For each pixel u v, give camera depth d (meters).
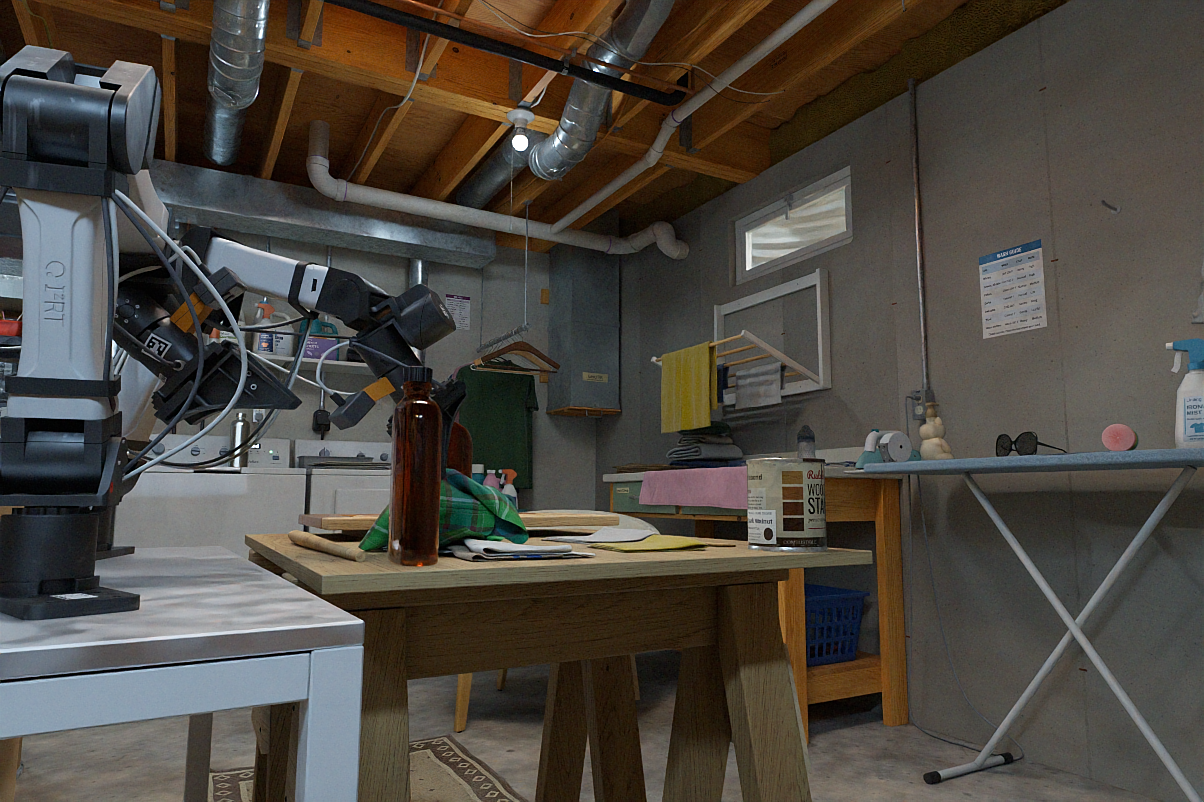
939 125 2.761
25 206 0.576
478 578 0.767
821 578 3.125
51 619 0.512
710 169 3.570
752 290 3.621
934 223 2.754
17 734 0.411
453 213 3.917
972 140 2.639
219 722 2.706
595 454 4.882
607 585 1.024
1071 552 2.264
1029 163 2.453
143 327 0.795
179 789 2.083
